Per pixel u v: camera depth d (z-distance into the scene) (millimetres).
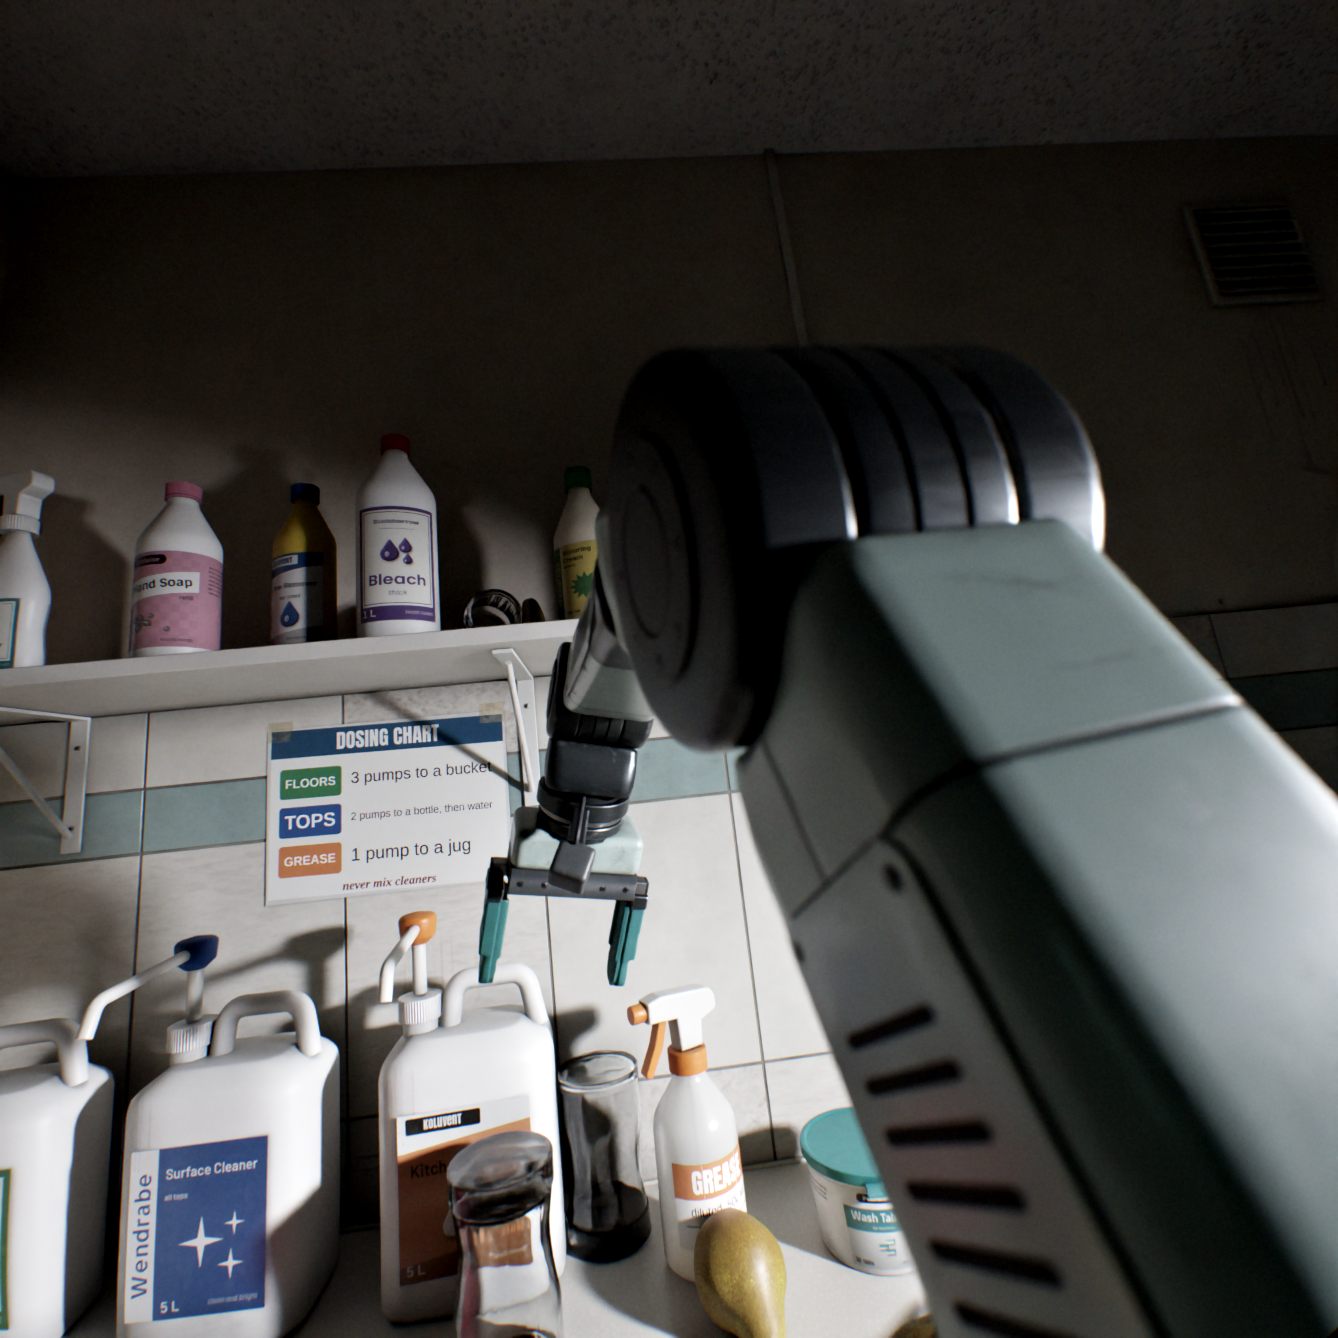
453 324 1010
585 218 1066
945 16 934
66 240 1006
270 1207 612
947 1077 91
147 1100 631
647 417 152
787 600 122
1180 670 111
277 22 858
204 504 927
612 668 318
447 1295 602
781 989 822
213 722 854
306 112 971
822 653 112
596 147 1071
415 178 1065
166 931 799
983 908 85
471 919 820
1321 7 963
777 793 133
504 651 698
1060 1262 75
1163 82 1064
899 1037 101
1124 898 83
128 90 919
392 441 789
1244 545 1002
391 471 774
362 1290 647
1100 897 83
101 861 811
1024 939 82
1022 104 1075
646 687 184
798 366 139
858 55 972
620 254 1054
